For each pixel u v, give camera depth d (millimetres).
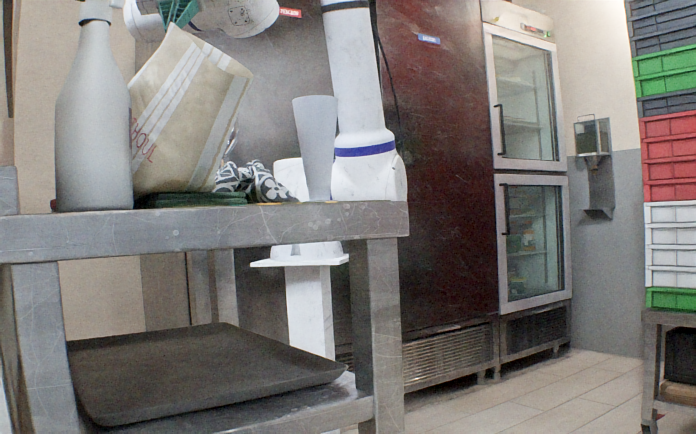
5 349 455
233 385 618
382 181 1358
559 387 2274
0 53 549
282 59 1786
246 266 1712
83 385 602
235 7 770
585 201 2833
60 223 390
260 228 489
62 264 2078
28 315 382
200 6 606
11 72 743
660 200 1475
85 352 782
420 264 2121
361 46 1283
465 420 1989
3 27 564
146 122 519
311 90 1850
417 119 2120
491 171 2360
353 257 591
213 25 813
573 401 2079
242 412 532
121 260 2224
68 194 446
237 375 661
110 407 532
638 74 1488
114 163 448
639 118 1501
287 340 1791
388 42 2044
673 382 1515
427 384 2150
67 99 445
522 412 2019
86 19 465
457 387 2403
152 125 511
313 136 596
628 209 2618
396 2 2070
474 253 2293
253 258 1727
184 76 501
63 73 2068
